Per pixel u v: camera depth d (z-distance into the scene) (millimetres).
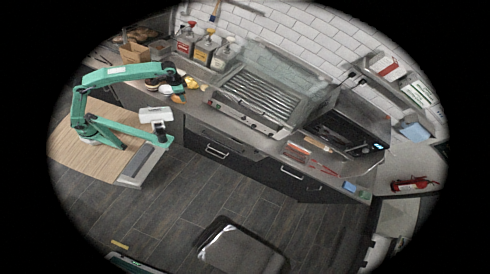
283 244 1785
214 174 1867
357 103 1008
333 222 2093
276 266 1354
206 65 1195
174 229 1526
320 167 1184
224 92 912
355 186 1190
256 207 1866
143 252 1355
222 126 1066
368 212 2346
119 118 1051
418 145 1278
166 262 1379
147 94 1003
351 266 1848
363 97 1132
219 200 1773
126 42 910
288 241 1816
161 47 1158
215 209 1723
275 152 1114
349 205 2282
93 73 533
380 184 2096
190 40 1036
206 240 1419
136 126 1069
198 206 1683
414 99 820
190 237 1541
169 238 1479
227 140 1189
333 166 1227
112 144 900
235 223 1727
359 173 1054
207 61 1156
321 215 2080
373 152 1038
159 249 1411
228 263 1256
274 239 1780
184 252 1466
